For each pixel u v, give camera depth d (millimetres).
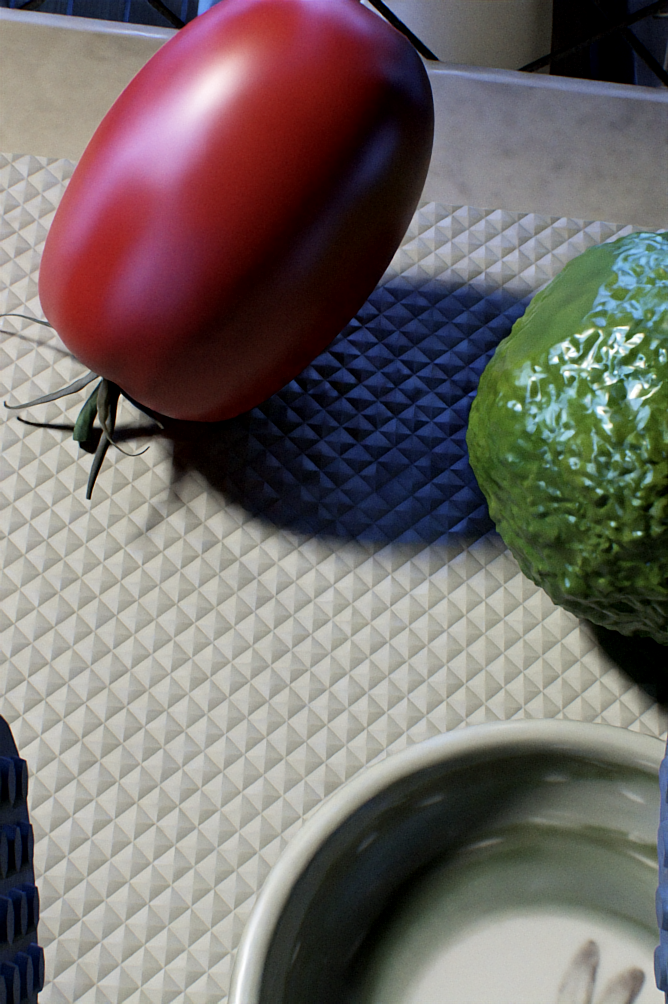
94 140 306
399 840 283
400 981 277
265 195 290
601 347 282
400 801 280
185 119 292
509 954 282
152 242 294
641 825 290
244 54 292
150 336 299
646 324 281
